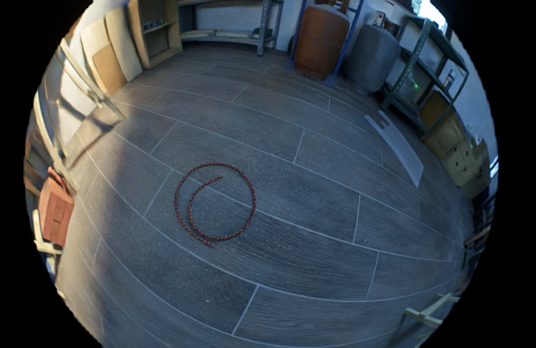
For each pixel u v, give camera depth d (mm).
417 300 176
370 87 718
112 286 177
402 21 273
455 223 365
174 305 216
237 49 948
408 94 754
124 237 273
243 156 443
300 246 333
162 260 272
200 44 1047
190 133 467
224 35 810
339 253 326
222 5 732
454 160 502
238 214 359
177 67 743
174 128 473
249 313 237
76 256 151
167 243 297
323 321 224
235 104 560
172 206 346
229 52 898
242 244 325
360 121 621
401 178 481
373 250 329
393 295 234
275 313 241
